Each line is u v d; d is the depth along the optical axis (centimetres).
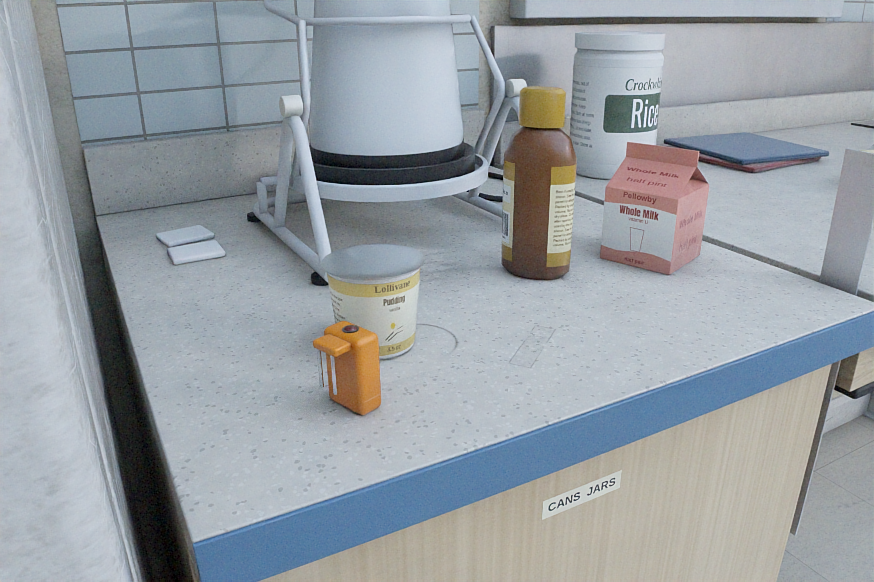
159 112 82.5
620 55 88.9
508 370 46.0
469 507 43.8
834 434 186.3
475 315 54.1
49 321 16.0
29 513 16.8
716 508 58.4
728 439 55.6
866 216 55.6
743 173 98.4
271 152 88.8
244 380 45.2
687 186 60.9
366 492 35.1
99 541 18.3
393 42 61.3
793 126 134.0
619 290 58.4
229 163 86.8
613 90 90.4
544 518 47.7
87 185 81.6
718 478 56.9
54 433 16.6
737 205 83.0
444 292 58.5
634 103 90.9
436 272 62.8
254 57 85.6
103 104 79.3
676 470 53.5
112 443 38.9
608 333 50.9
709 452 54.9
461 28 97.4
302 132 58.7
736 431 55.8
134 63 79.4
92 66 77.4
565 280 60.6
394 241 71.0
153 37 79.4
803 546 147.8
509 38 100.4
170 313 55.1
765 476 60.7
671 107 117.9
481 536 45.3
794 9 121.8
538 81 105.2
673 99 119.5
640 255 62.6
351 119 63.6
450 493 37.9
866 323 53.7
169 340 50.7
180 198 85.3
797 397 58.7
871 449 179.5
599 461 48.5
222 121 86.4
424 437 39.1
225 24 82.7
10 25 18.9
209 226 76.7
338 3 61.3
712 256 65.9
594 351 48.3
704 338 49.9
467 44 98.7
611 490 50.2
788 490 63.7
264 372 46.1
